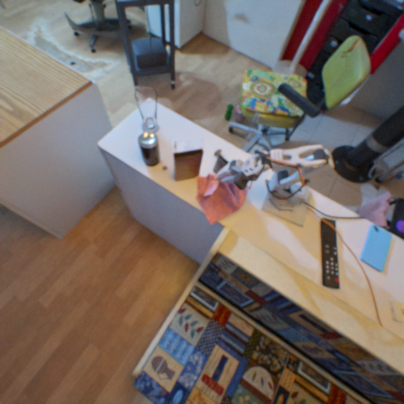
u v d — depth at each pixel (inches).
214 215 28.52
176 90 83.54
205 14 93.98
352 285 26.59
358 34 62.17
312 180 70.76
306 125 81.18
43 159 39.09
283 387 32.52
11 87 36.25
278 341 37.71
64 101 36.49
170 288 53.53
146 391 31.25
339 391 33.06
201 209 29.27
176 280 54.43
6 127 32.73
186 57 92.64
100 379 45.06
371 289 26.40
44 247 55.24
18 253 54.13
